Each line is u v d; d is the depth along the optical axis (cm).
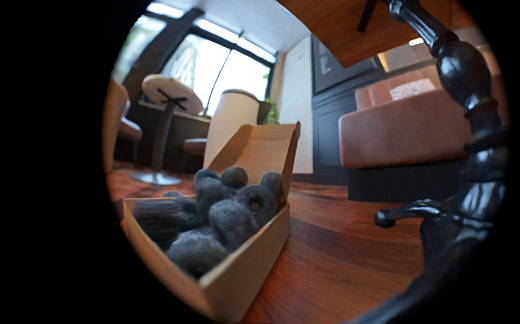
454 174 27.4
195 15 115.0
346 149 60.8
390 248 15.2
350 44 46.4
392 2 13.6
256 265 9.4
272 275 11.3
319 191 93.2
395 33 35.1
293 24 210.0
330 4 28.9
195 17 116.2
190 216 15.6
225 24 179.3
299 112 194.3
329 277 11.2
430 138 34.0
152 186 31.3
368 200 52.5
